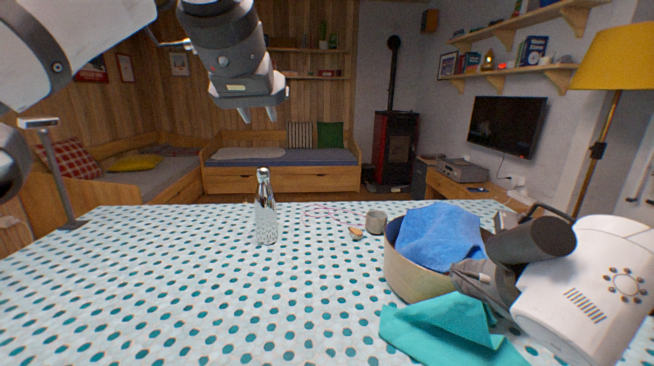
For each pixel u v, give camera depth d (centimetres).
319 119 386.8
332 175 327.8
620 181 164.9
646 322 56.9
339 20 347.6
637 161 158.8
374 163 378.8
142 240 84.7
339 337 52.3
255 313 57.6
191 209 107.3
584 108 156.6
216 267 72.4
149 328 53.5
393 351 49.6
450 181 231.3
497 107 208.7
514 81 208.3
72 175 212.4
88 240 84.2
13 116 187.4
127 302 60.0
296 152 360.6
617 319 18.3
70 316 56.1
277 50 339.9
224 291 63.7
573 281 20.2
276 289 64.7
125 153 304.4
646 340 52.7
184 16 27.6
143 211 104.9
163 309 58.2
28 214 195.5
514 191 196.9
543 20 178.4
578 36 156.5
